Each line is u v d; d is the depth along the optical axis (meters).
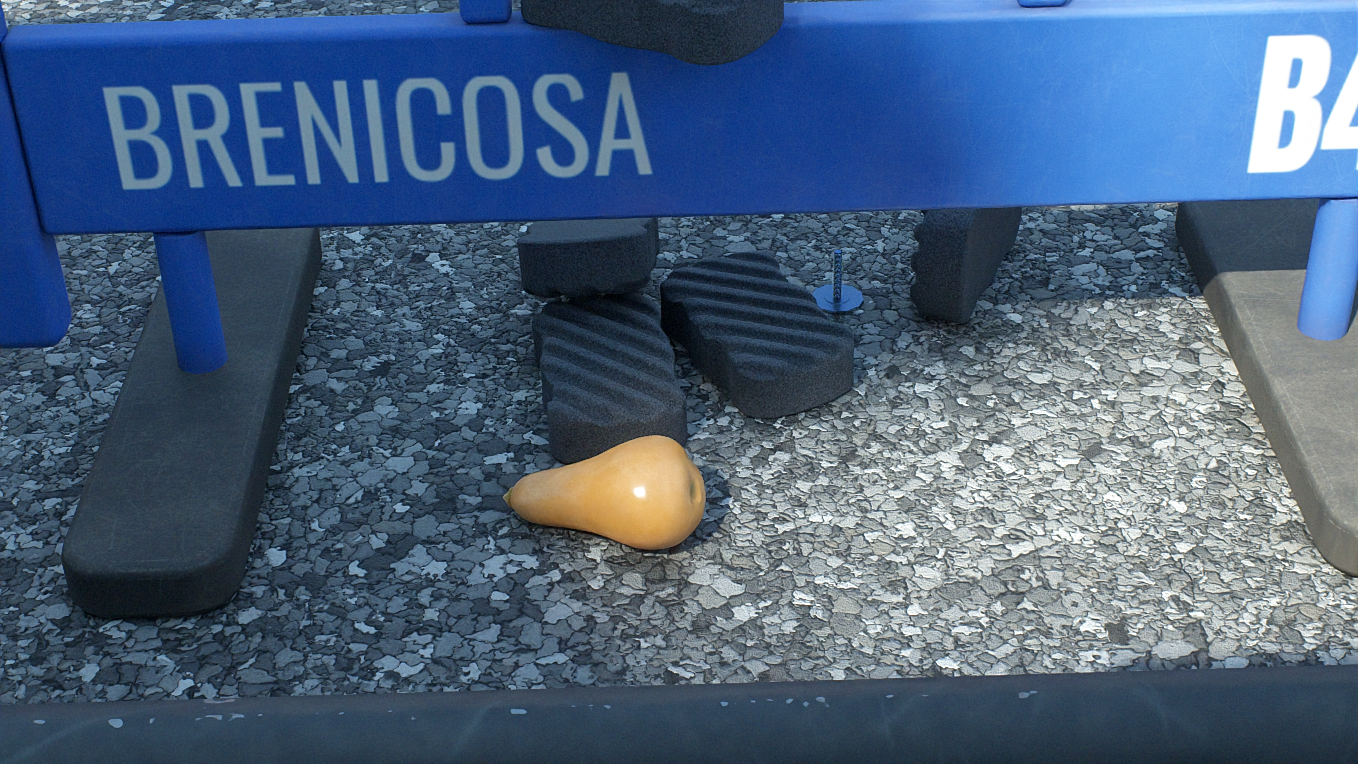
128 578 1.119
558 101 1.175
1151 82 1.175
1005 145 1.196
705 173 1.203
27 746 0.335
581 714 0.336
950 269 1.337
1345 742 0.333
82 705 0.345
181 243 1.223
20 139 1.187
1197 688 0.338
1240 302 1.319
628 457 1.149
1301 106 1.186
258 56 1.155
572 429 1.235
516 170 1.200
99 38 1.150
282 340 1.309
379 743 0.334
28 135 1.180
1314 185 1.216
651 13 1.102
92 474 1.191
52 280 1.241
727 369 1.301
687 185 1.208
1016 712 0.336
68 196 1.204
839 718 0.335
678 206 1.216
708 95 1.174
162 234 1.224
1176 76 1.173
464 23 1.154
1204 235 1.393
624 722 0.336
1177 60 1.167
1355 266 1.250
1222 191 1.217
